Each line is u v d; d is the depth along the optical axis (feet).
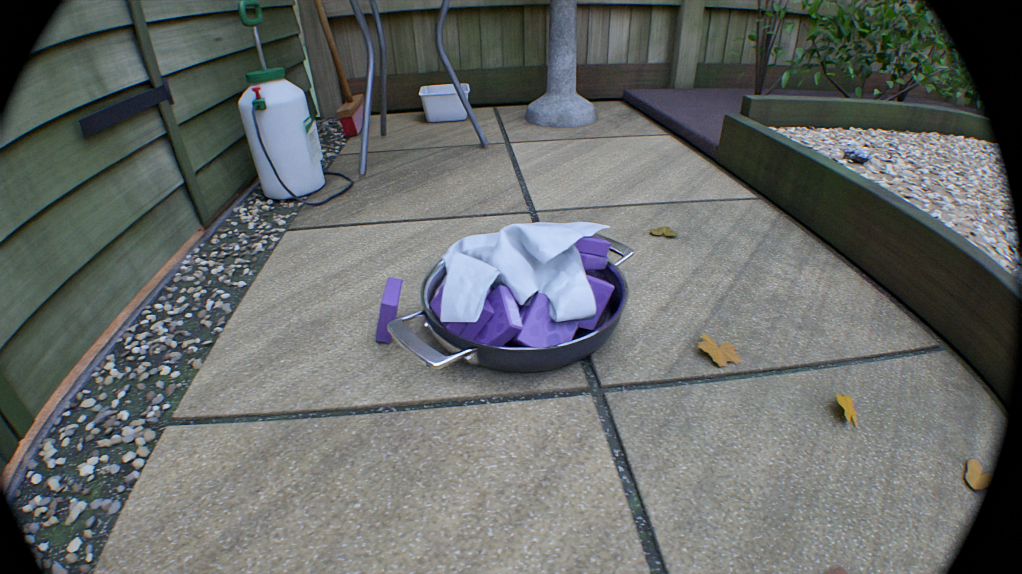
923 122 4.269
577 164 4.626
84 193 2.339
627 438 1.849
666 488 1.652
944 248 2.173
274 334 2.514
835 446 1.738
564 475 1.725
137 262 2.771
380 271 3.031
